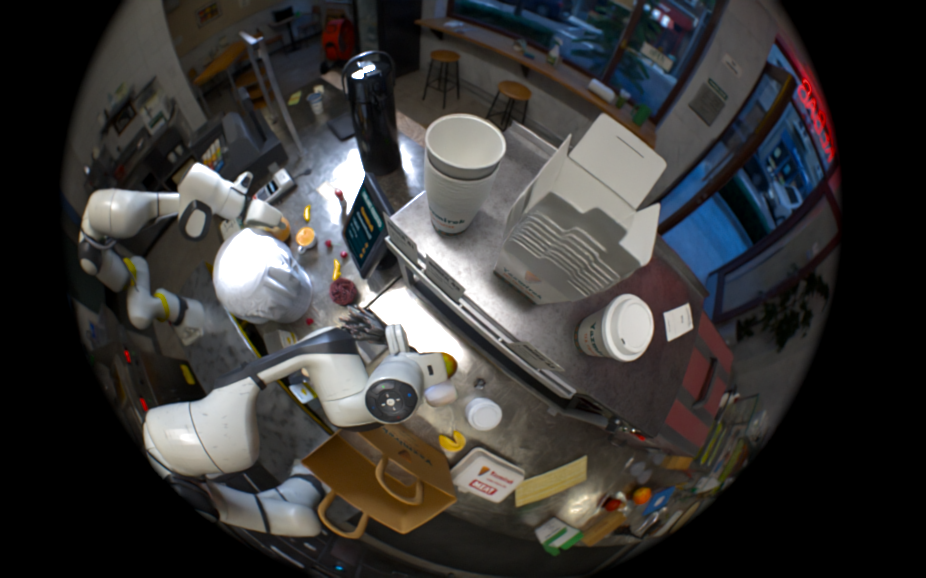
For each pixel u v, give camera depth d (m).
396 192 0.843
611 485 0.306
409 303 0.654
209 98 2.664
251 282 0.387
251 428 0.144
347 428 0.249
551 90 2.014
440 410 0.502
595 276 0.162
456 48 2.402
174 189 1.380
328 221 0.757
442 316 0.605
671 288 0.338
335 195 0.734
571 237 0.152
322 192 0.811
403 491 0.322
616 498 0.254
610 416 0.239
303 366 0.268
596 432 0.452
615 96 1.703
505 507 0.314
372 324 0.459
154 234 1.200
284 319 0.529
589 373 0.262
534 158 0.464
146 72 0.616
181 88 1.141
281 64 3.154
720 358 0.296
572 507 0.277
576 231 0.148
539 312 0.309
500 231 0.371
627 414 0.219
